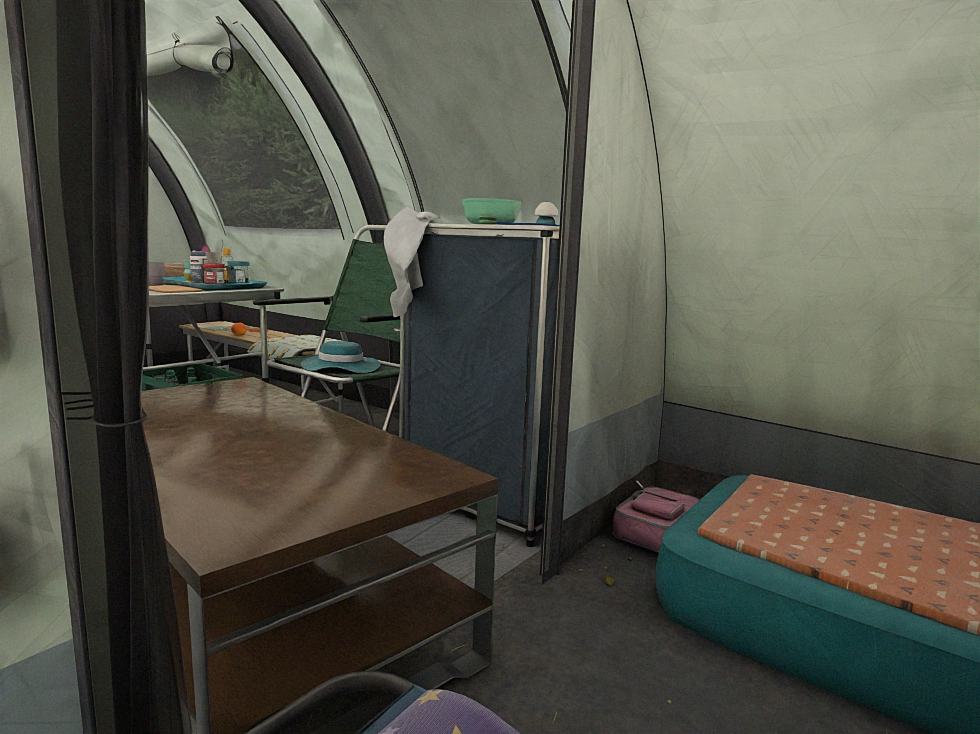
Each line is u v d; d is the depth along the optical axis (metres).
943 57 1.383
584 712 1.264
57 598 0.774
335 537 1.044
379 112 2.574
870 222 1.704
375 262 2.618
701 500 1.881
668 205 2.033
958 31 1.339
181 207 3.966
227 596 1.336
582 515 1.918
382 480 1.268
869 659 1.284
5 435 0.706
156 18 2.745
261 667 1.121
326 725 1.166
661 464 2.363
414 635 1.226
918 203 1.615
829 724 1.257
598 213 1.708
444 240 1.995
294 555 0.995
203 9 2.580
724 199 1.910
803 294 1.899
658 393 2.264
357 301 2.612
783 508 1.750
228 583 0.925
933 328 1.732
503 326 1.899
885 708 1.286
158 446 1.422
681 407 2.284
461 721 0.621
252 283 2.481
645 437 2.237
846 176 1.677
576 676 1.369
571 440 1.786
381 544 1.586
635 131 1.804
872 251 1.736
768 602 1.402
